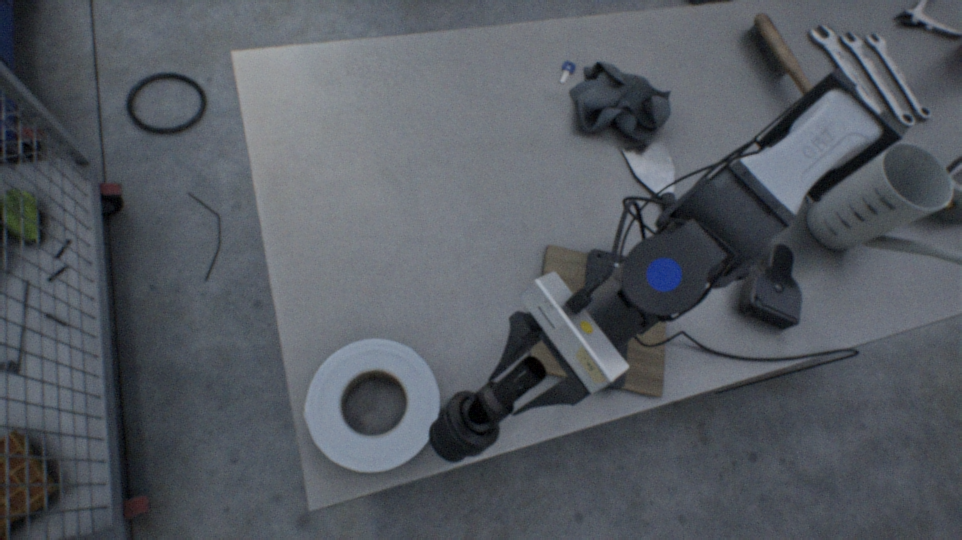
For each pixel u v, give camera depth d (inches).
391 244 29.69
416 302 28.75
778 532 60.93
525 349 19.69
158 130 65.66
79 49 68.41
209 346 58.27
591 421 27.99
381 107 32.74
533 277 30.35
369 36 76.43
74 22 69.67
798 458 64.41
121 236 60.93
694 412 64.37
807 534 61.38
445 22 79.56
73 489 45.36
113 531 44.62
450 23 79.65
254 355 58.68
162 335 57.90
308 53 33.28
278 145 30.73
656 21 39.10
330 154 31.06
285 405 57.38
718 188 16.55
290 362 26.64
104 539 43.06
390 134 32.17
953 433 68.90
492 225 31.10
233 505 53.35
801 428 65.83
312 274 28.39
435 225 30.53
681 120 36.16
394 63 34.06
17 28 68.07
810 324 32.15
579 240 31.67
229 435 55.51
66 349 49.06
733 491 61.77
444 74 34.37
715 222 16.51
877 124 19.80
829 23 42.05
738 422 64.81
